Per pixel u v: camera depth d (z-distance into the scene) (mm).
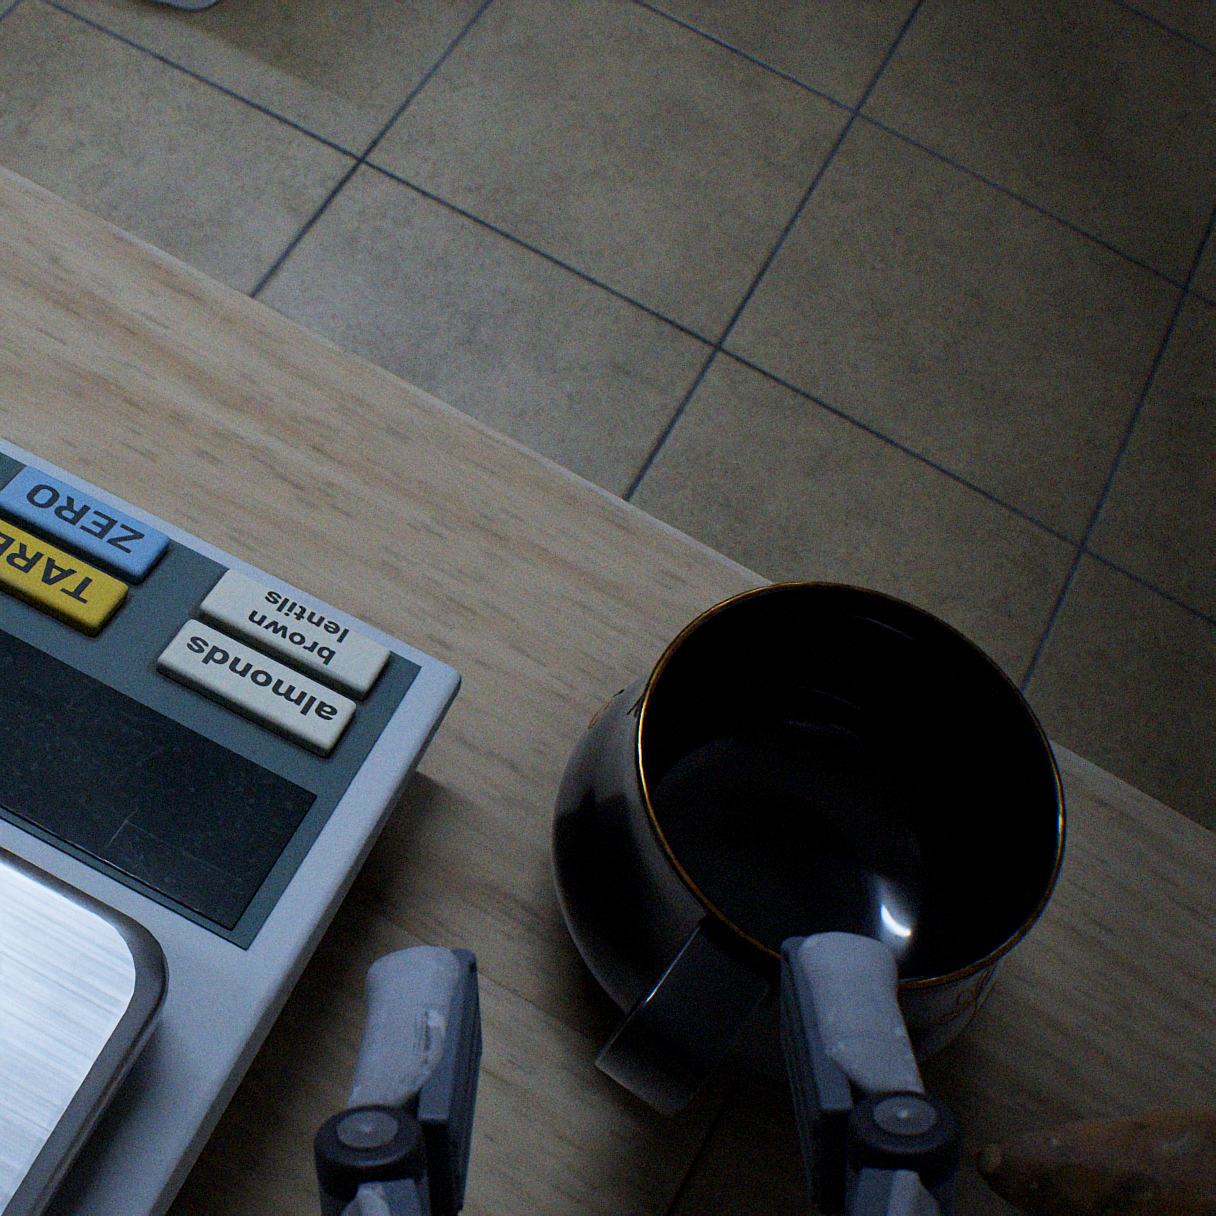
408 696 450
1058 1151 412
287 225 1742
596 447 1657
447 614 503
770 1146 443
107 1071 350
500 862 472
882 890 469
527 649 500
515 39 1881
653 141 1833
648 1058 391
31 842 394
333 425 528
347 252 1733
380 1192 222
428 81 1842
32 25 1833
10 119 1774
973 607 1615
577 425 1666
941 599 1615
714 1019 391
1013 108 1906
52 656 431
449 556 512
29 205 555
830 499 1654
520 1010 454
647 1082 395
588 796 438
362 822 419
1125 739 1566
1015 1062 457
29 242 549
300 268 1720
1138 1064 460
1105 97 1929
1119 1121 418
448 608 504
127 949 360
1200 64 1971
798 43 1918
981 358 1745
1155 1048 462
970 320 1765
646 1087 396
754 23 1925
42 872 367
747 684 478
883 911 466
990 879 454
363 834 417
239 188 1758
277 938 391
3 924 360
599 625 506
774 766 482
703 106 1862
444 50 1864
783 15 1935
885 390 1716
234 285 1705
